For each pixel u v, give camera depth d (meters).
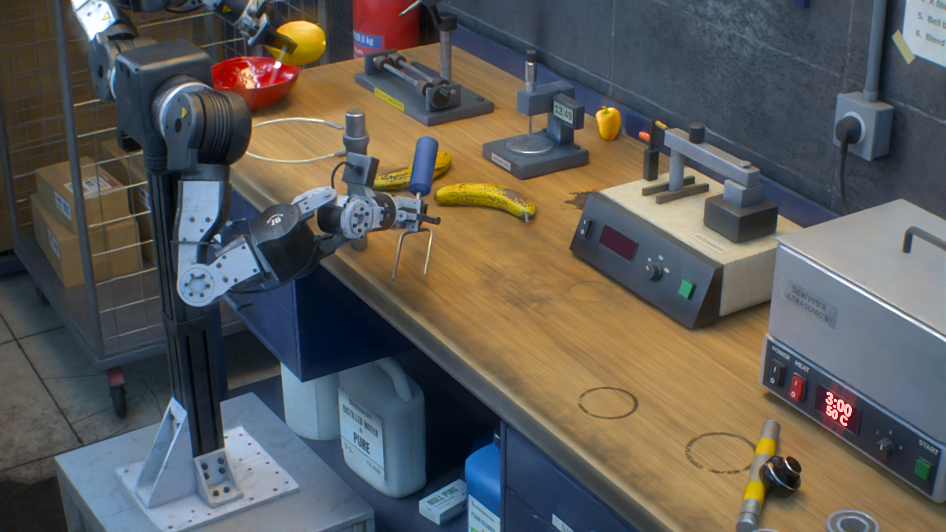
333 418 2.996
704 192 2.214
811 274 1.736
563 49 2.833
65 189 3.609
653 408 1.852
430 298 2.108
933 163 2.085
